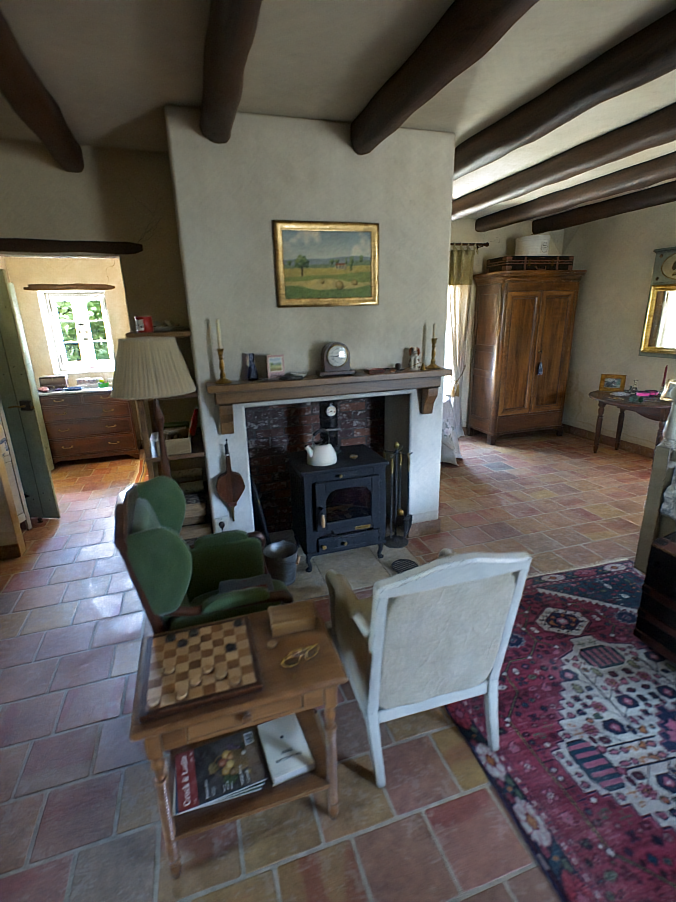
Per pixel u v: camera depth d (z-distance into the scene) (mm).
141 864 1476
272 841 1526
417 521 3504
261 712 1358
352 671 1794
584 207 5029
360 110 2471
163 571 1589
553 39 1883
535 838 1509
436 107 2465
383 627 1440
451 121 2654
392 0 1615
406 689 1638
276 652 1492
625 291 5239
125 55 1907
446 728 1913
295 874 1437
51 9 1622
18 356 3597
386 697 1629
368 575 3011
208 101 2033
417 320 3059
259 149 2508
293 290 2757
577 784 1673
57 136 2330
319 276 2782
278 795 1499
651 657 2257
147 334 2593
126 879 1440
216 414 2820
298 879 1424
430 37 1788
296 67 2026
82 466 5431
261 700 1313
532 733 1872
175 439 2805
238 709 1291
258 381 2720
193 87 2179
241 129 2458
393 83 2086
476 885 1399
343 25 1744
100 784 1729
